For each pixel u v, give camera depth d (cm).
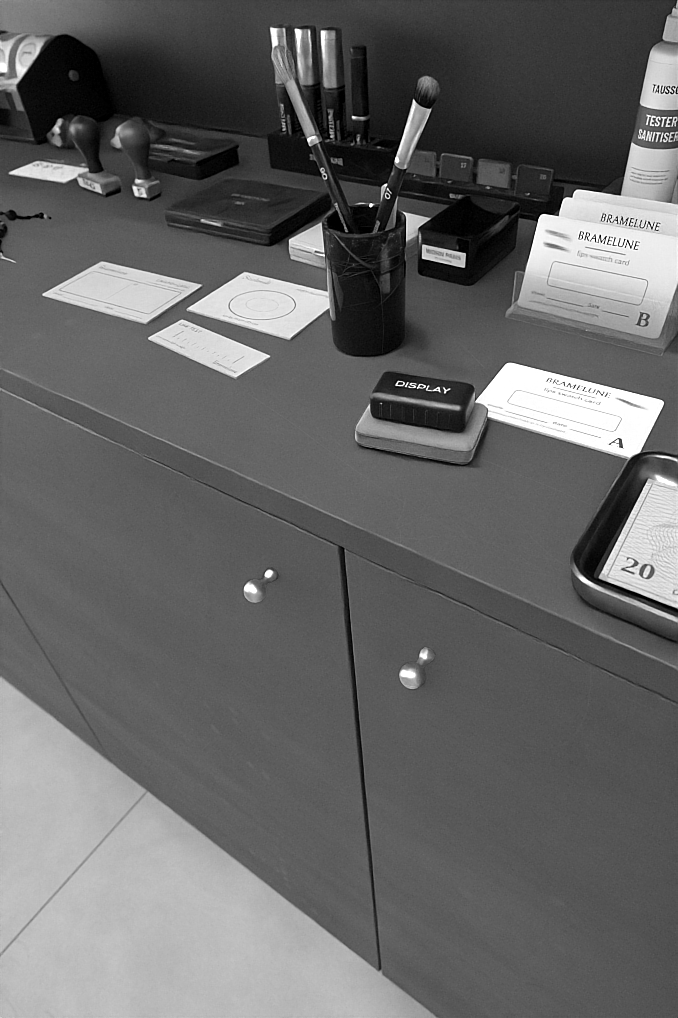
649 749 29.8
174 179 69.5
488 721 36.2
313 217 59.3
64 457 47.9
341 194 39.4
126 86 85.2
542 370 40.6
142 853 110.1
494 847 45.2
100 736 103.7
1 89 77.6
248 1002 94.8
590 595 26.8
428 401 33.9
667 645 26.4
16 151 80.3
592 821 36.1
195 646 55.5
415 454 35.2
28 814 115.9
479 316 45.6
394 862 59.0
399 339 42.9
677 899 35.9
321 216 60.0
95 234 60.3
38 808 116.5
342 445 36.6
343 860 67.7
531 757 35.8
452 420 33.9
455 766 41.5
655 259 40.0
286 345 44.5
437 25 60.5
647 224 42.3
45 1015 95.2
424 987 79.8
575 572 26.8
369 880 66.6
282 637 44.8
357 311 40.6
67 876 108.3
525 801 39.1
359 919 78.3
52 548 61.9
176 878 107.1
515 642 30.8
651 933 39.8
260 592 38.7
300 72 63.1
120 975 98.1
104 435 41.8
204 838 111.2
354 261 38.5
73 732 116.0
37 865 109.8
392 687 40.1
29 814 115.9
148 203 65.0
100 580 59.4
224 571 43.9
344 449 36.4
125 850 110.6
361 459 35.7
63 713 110.5
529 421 36.8
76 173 72.4
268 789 68.1
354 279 39.3
